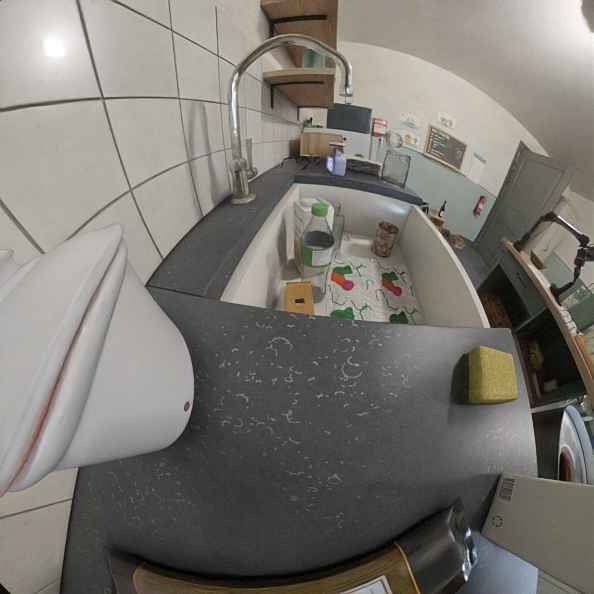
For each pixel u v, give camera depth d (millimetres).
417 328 149
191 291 171
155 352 61
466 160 1098
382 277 505
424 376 116
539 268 425
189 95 92
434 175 1534
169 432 54
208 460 67
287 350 136
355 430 94
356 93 917
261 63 158
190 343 133
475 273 1639
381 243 530
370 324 153
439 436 75
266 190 377
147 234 161
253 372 123
